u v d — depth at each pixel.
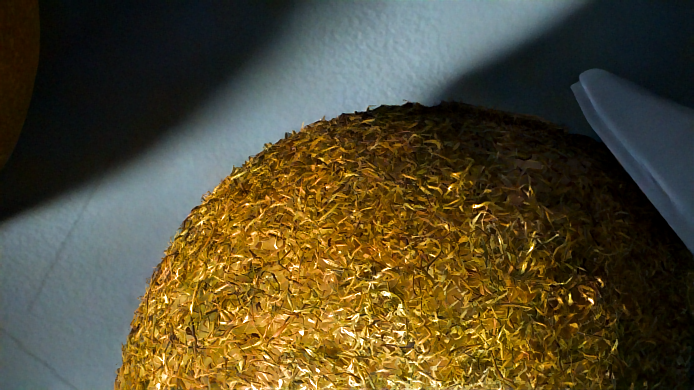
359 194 0.109
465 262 0.105
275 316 0.107
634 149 0.094
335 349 0.105
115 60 0.135
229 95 0.139
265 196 0.112
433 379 0.105
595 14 0.144
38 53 0.121
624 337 0.110
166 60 0.136
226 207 0.115
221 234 0.114
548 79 0.146
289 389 0.106
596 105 0.107
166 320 0.115
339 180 0.110
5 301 0.143
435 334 0.105
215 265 0.111
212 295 0.112
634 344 0.110
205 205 0.121
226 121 0.140
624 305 0.109
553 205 0.109
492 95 0.145
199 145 0.140
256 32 0.137
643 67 0.148
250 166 0.118
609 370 0.109
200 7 0.134
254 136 0.141
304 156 0.114
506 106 0.146
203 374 0.110
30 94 0.121
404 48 0.141
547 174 0.112
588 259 0.108
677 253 0.115
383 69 0.141
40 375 0.148
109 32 0.133
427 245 0.106
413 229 0.106
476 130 0.113
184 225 0.121
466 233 0.106
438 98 0.144
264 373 0.107
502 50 0.143
